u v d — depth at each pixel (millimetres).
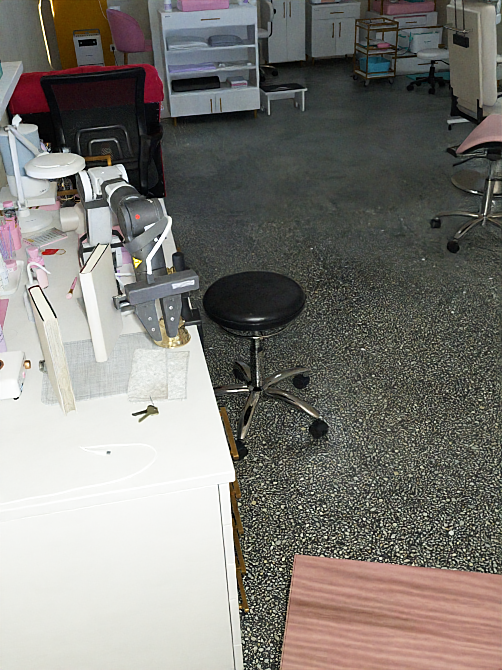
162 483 1169
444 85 7007
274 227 4035
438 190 4441
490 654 1035
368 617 1098
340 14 7937
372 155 5128
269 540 2024
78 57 7710
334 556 1963
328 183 4645
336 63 8258
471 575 1158
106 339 1487
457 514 2078
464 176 4553
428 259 3582
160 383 1401
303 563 1195
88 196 1365
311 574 1174
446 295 3244
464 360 2777
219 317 2181
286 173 4860
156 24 5957
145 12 7877
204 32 6057
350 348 2889
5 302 1742
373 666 1027
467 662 1026
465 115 4345
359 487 2193
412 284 3353
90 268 1402
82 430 1299
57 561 1213
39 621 1282
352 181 4658
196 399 1367
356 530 2042
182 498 1195
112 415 1334
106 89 3247
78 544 1202
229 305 2194
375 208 4222
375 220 4060
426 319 3064
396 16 7694
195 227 4087
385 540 2005
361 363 2790
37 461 1229
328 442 2385
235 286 2296
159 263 1195
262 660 1699
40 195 2318
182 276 1167
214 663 1455
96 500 1158
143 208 1167
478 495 2141
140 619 1336
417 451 2326
